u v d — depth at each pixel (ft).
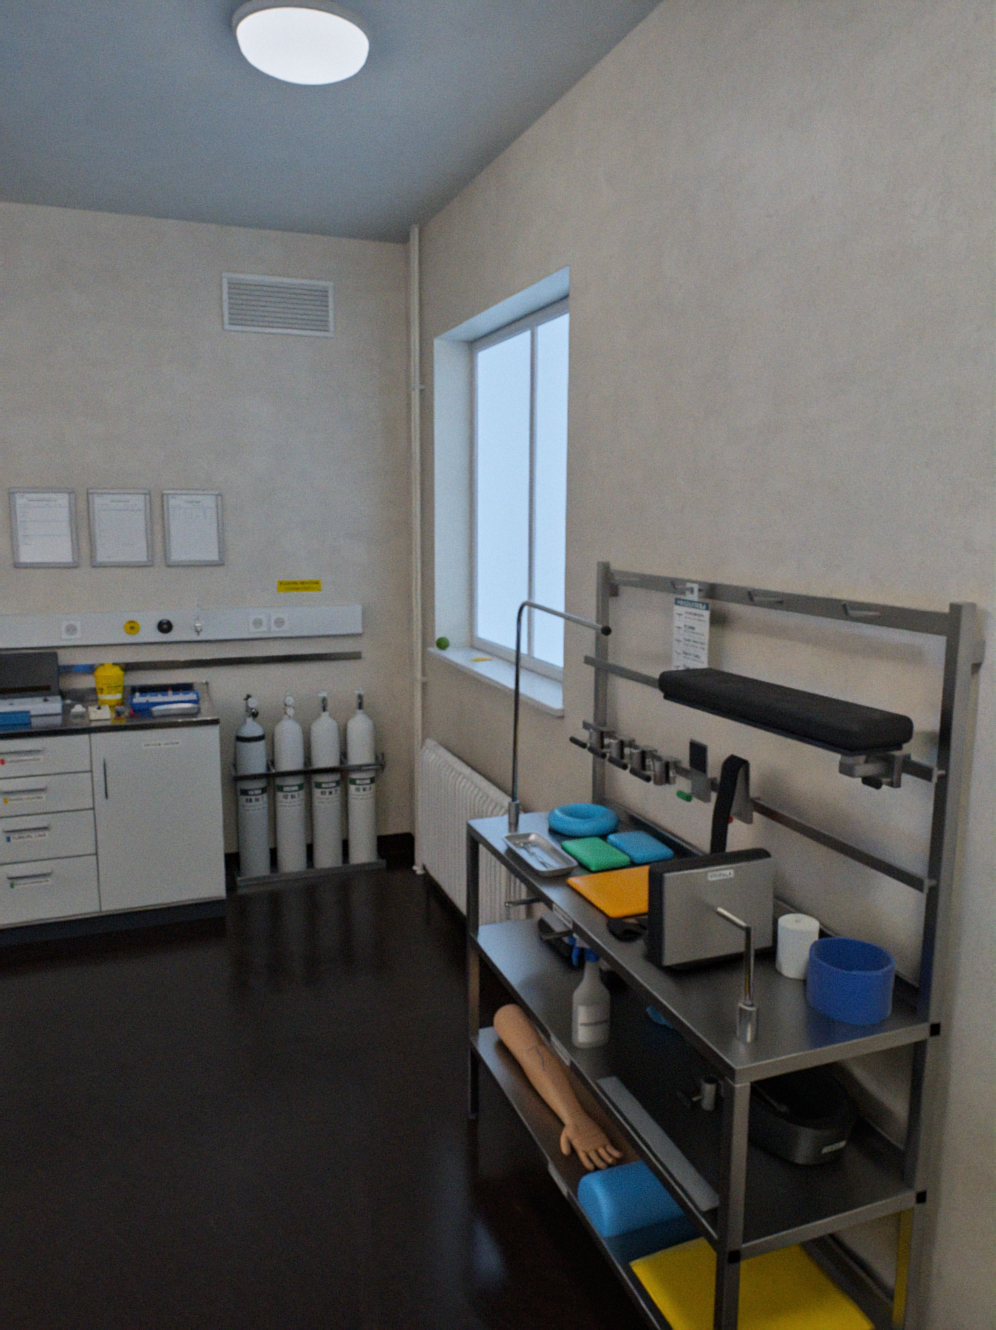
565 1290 7.238
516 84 9.325
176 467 14.281
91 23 8.200
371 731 15.448
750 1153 5.901
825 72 6.084
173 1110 9.368
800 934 5.863
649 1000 5.783
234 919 13.723
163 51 8.696
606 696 9.113
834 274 6.101
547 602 12.137
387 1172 8.512
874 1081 6.131
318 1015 11.140
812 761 6.538
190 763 13.193
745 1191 5.571
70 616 13.885
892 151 5.599
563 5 7.859
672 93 7.733
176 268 13.884
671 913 5.320
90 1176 8.437
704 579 7.656
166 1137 8.966
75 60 8.882
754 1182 5.646
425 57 8.779
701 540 7.668
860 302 5.900
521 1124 7.935
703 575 7.666
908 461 5.604
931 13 5.286
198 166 11.622
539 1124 7.835
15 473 13.538
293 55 8.112
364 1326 6.908
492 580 13.939
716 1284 5.238
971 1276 5.471
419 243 14.296
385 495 15.461
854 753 5.136
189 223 13.857
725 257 7.176
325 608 15.188
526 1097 8.193
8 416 13.403
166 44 8.564
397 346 15.177
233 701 15.086
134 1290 7.212
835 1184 5.634
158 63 8.932
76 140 10.822
